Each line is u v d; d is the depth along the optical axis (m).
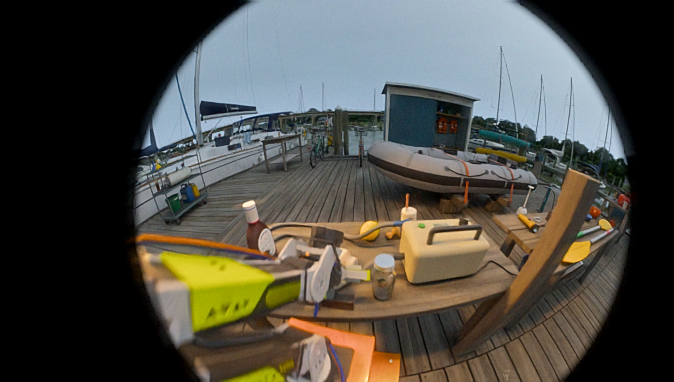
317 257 0.274
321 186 2.925
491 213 2.285
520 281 0.398
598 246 0.529
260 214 1.976
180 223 1.535
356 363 0.277
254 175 3.609
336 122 5.572
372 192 2.759
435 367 0.663
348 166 4.244
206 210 1.963
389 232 0.697
